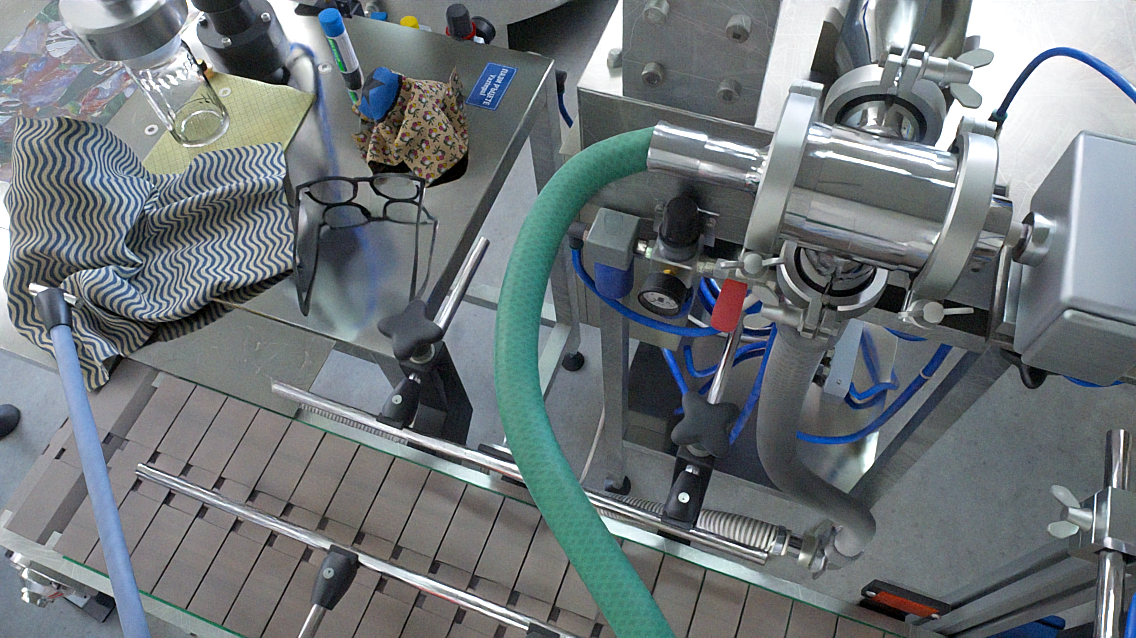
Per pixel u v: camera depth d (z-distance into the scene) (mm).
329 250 879
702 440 613
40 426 1738
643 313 1155
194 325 842
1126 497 399
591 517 440
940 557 1494
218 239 892
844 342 1339
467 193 907
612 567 427
